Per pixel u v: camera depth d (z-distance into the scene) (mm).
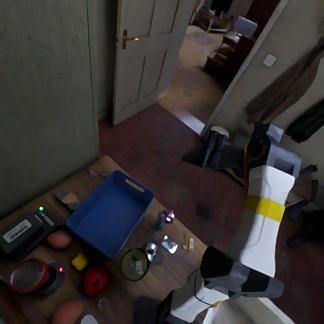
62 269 558
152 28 1702
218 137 446
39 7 333
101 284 525
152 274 629
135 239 683
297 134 1768
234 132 2075
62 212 671
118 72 1709
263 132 417
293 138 1797
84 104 570
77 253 607
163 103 2849
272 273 280
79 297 541
